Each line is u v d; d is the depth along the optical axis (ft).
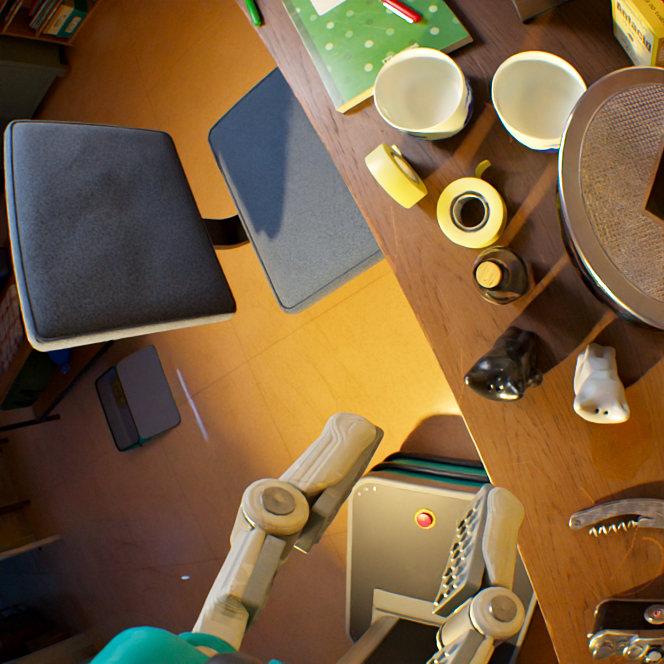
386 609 3.319
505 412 1.233
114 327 1.938
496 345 1.063
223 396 5.215
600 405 0.793
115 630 8.167
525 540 1.215
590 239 0.591
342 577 4.631
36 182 1.827
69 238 1.885
